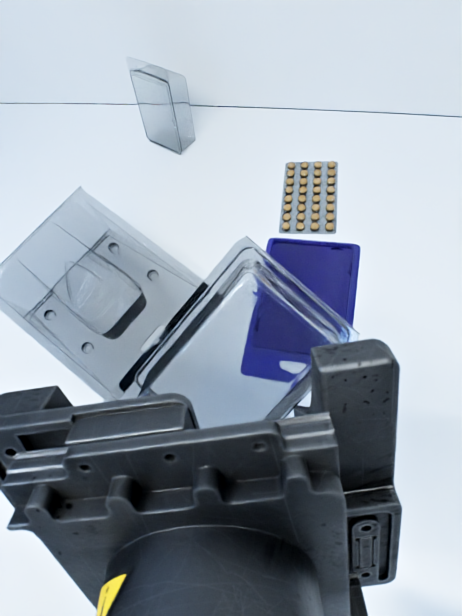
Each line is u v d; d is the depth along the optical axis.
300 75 0.484
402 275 0.399
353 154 0.478
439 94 0.457
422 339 0.367
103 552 0.098
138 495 0.093
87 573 0.104
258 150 0.508
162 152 0.537
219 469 0.091
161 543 0.091
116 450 0.087
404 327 0.375
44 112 0.628
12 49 0.557
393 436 0.112
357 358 0.101
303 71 0.478
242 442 0.086
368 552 0.131
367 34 0.420
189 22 0.459
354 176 0.463
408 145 0.469
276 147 0.504
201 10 0.443
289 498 0.087
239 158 0.507
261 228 0.454
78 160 0.561
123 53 0.520
